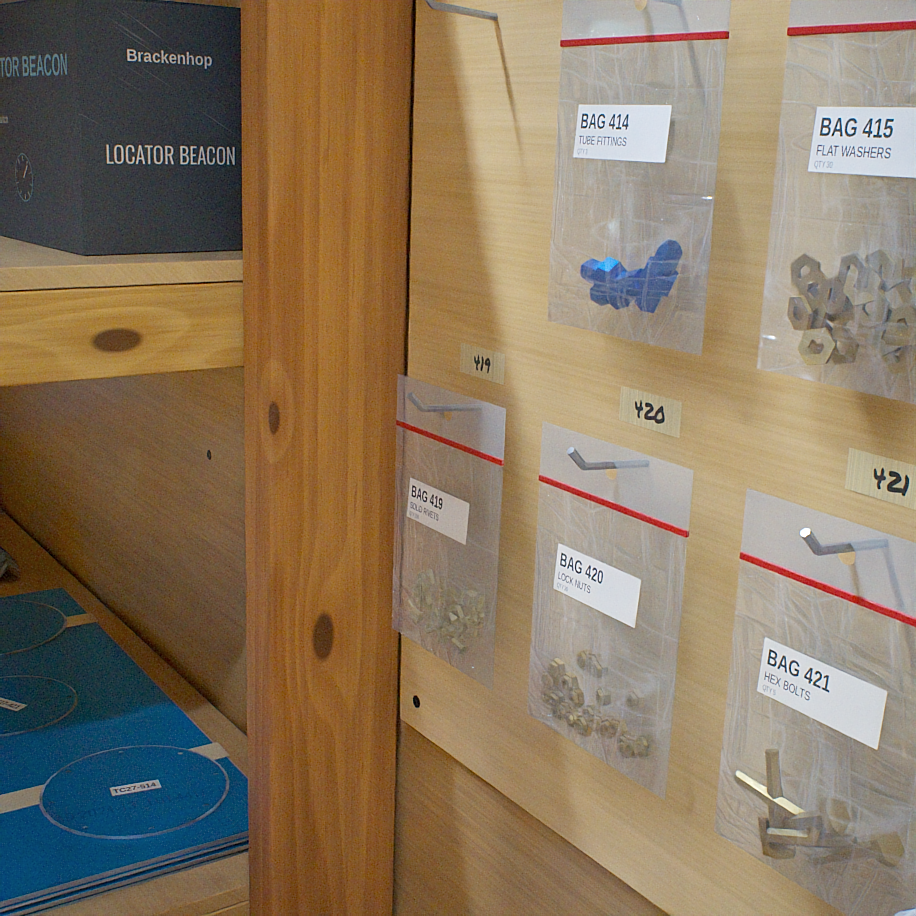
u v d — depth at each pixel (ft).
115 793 2.916
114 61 2.295
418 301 2.360
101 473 4.136
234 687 3.421
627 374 1.906
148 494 3.797
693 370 1.791
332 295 2.352
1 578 4.425
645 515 1.801
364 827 2.679
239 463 3.225
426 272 2.326
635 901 2.109
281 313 2.301
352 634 2.550
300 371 2.350
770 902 1.785
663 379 1.843
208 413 3.352
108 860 2.664
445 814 2.584
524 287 2.090
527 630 2.193
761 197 1.652
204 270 2.336
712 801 1.859
